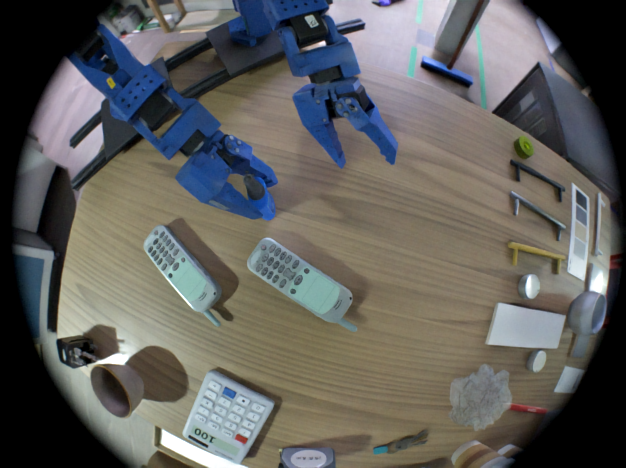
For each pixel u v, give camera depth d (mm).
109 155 357
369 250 360
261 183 307
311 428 316
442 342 338
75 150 1205
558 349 326
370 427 316
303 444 311
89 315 337
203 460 791
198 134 238
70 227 1120
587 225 365
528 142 372
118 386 305
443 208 369
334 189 373
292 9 191
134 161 382
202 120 234
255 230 363
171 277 329
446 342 338
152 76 192
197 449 802
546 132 695
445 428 311
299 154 381
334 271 355
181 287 327
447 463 295
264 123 390
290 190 372
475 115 398
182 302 346
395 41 1311
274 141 385
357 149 383
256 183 278
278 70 408
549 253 348
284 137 386
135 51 1337
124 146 381
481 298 348
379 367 333
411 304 348
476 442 291
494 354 332
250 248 359
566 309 339
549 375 318
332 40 222
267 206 317
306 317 345
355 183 374
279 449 304
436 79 1264
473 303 347
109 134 364
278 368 333
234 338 339
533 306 343
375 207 369
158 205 369
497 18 1444
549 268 354
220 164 253
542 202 373
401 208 369
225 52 388
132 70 184
